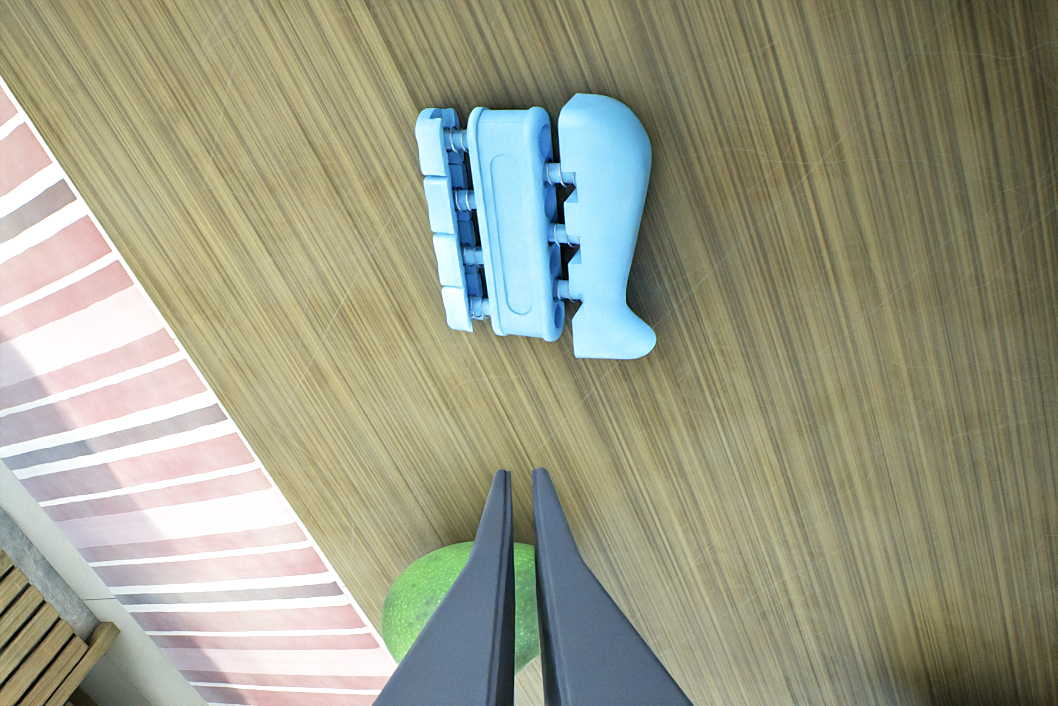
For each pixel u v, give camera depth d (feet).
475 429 1.273
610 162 0.866
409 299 1.171
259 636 7.091
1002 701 1.188
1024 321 0.864
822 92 0.810
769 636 1.295
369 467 1.420
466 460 1.320
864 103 0.801
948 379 0.935
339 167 1.083
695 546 1.242
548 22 0.873
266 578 6.487
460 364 1.207
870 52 0.773
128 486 6.459
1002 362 0.899
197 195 1.204
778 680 1.347
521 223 0.975
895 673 1.238
